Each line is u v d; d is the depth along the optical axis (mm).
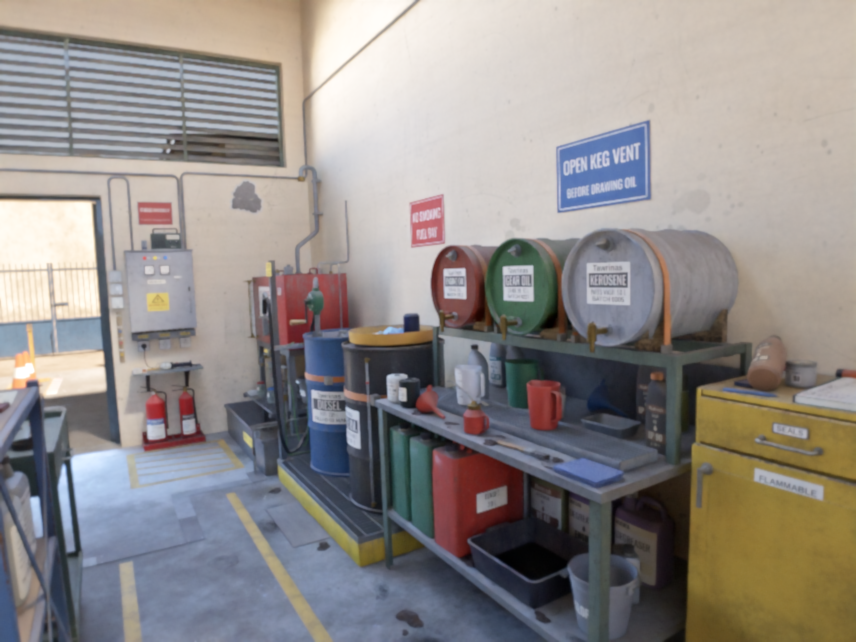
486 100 2876
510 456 1712
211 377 4997
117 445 4706
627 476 1503
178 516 3230
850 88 1470
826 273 1567
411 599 2339
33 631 1191
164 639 2097
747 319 1784
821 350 1594
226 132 5031
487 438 1903
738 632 1405
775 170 1668
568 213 2441
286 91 5190
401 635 2099
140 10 4509
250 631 2144
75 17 4272
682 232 1777
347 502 3037
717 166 1831
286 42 5159
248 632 2138
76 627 1820
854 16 1441
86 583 2505
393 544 2701
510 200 2774
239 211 5039
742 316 1798
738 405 1378
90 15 4325
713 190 1851
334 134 4681
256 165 5174
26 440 1927
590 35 2248
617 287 1677
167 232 4670
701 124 1867
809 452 1203
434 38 3251
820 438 1213
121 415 4631
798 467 1286
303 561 2687
